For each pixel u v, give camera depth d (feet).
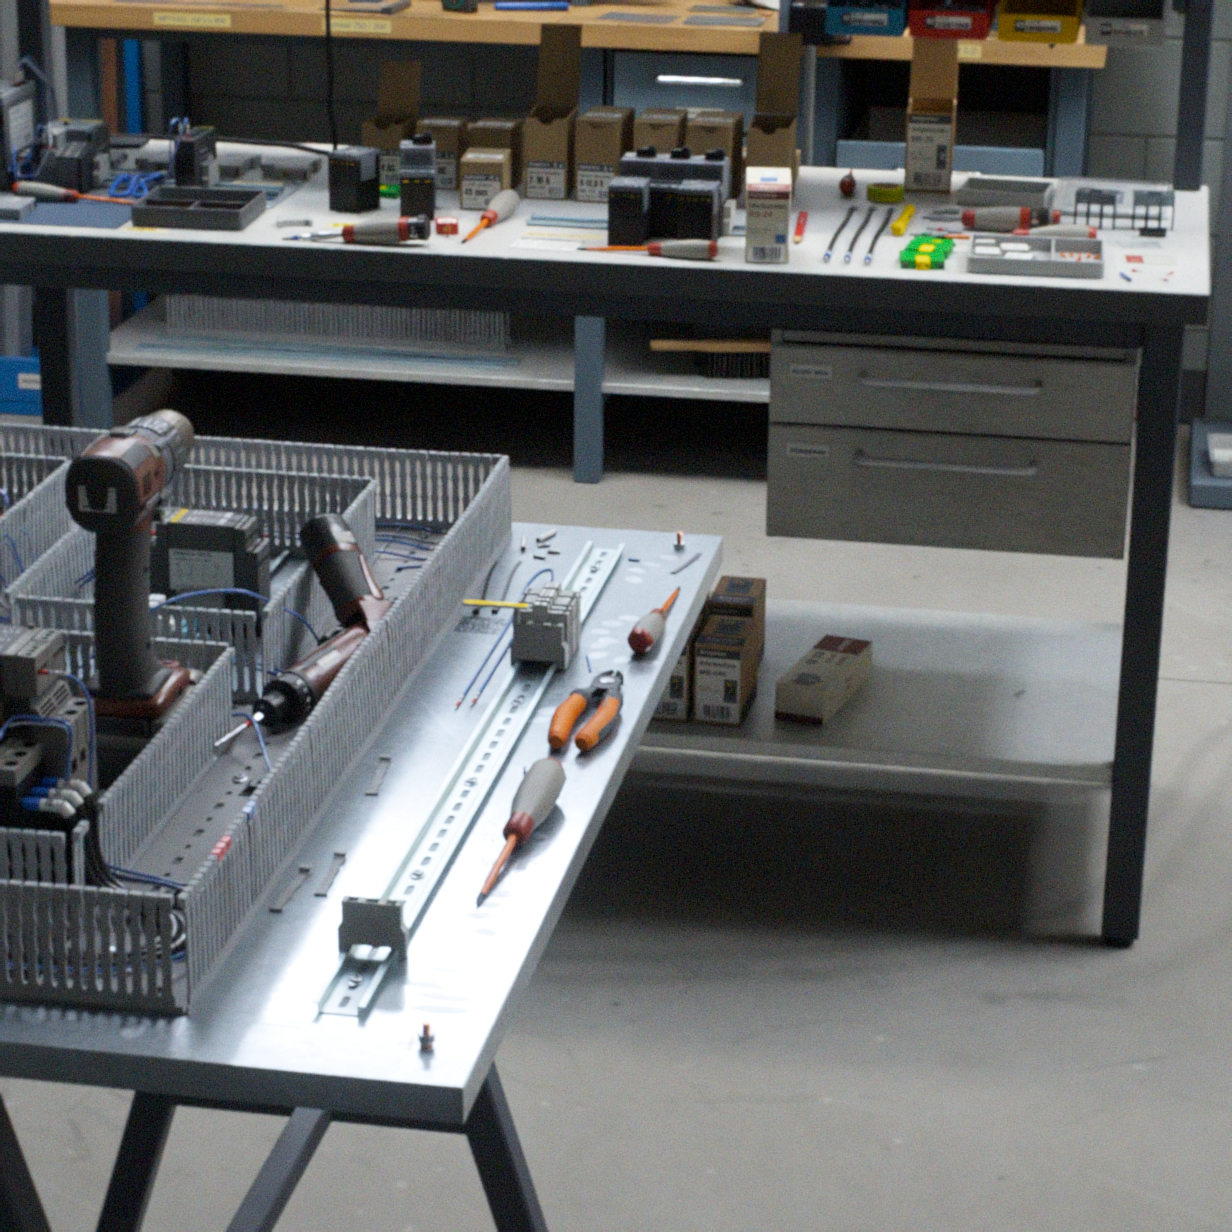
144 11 19.102
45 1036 6.367
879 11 13.511
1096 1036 12.646
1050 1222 11.261
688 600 8.961
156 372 22.168
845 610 15.072
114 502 7.157
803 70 18.654
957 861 14.276
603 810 7.644
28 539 8.944
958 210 13.641
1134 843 13.256
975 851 14.385
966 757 13.319
